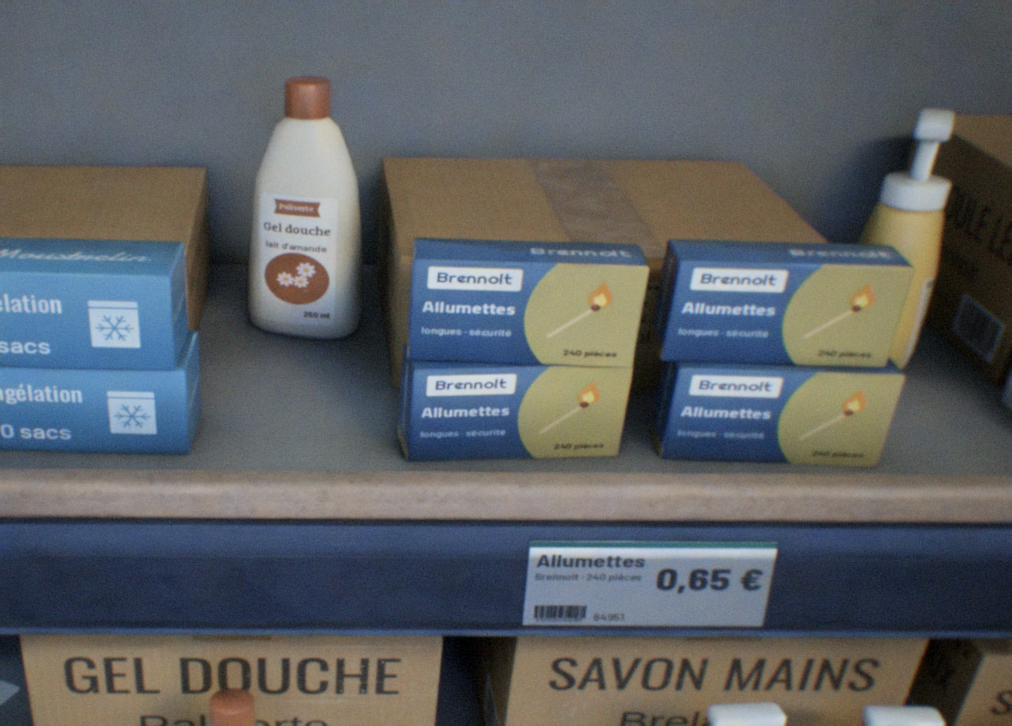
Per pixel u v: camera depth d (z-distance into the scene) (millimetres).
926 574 679
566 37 909
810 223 993
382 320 877
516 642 865
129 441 699
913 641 867
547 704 898
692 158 962
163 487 651
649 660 875
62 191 860
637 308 653
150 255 664
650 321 758
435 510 659
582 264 641
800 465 704
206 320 873
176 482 653
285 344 839
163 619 685
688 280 653
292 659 857
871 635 686
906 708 800
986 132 857
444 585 678
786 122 946
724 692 893
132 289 642
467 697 1049
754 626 688
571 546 666
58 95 929
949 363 827
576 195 838
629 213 806
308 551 668
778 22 905
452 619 687
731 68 923
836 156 962
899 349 793
